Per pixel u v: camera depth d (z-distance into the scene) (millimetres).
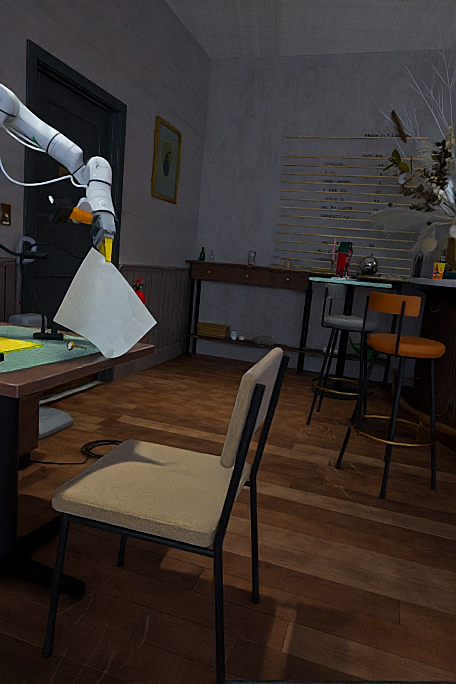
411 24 3948
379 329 4806
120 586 1518
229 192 5104
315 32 4227
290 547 1817
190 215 5039
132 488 1210
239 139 4997
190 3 3941
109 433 2795
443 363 3189
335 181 4753
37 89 2831
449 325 3168
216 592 1080
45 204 3052
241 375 4578
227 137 5033
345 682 764
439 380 3234
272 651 1316
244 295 5202
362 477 2511
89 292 1310
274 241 5022
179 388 3913
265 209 5007
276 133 4871
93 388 3683
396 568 1747
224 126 5028
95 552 1679
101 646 1280
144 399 3522
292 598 1536
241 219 5102
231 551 1757
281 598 1531
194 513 1117
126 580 1549
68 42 2917
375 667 1295
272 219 4998
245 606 1480
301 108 4763
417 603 1568
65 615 1376
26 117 1379
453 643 1408
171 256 4734
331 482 2416
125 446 1470
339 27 4103
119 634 1326
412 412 3084
